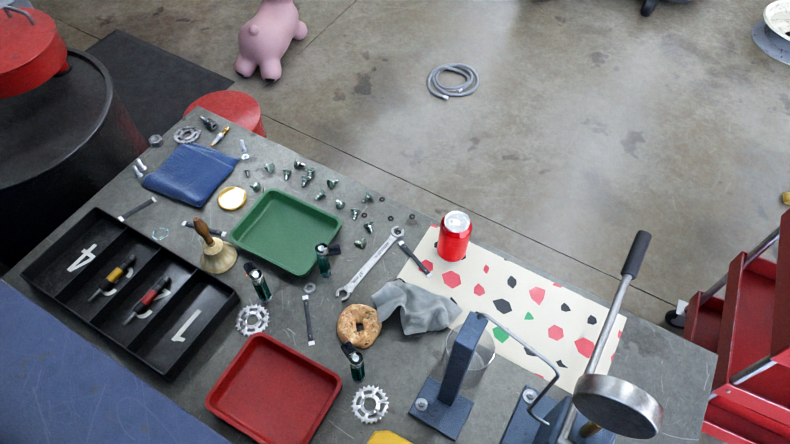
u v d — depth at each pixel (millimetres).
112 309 1067
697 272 2127
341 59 2866
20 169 1293
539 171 2425
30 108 1416
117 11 3101
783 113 2667
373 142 2517
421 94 2713
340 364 1023
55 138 1353
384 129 2567
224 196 1242
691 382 1009
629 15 3133
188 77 2752
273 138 2525
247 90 2717
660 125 2605
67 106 1421
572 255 2167
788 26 3026
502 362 1029
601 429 741
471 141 2528
